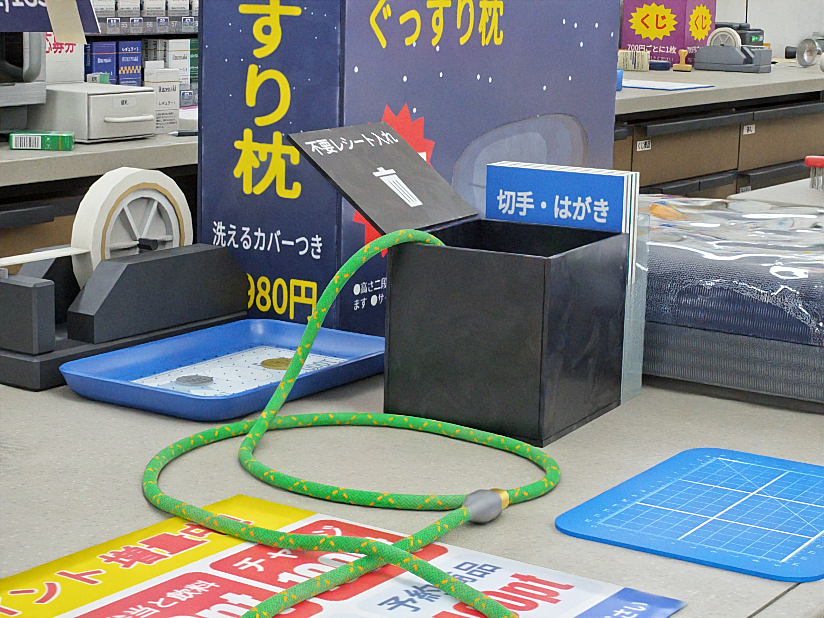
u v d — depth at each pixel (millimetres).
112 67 3042
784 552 798
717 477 913
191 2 3196
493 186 1087
